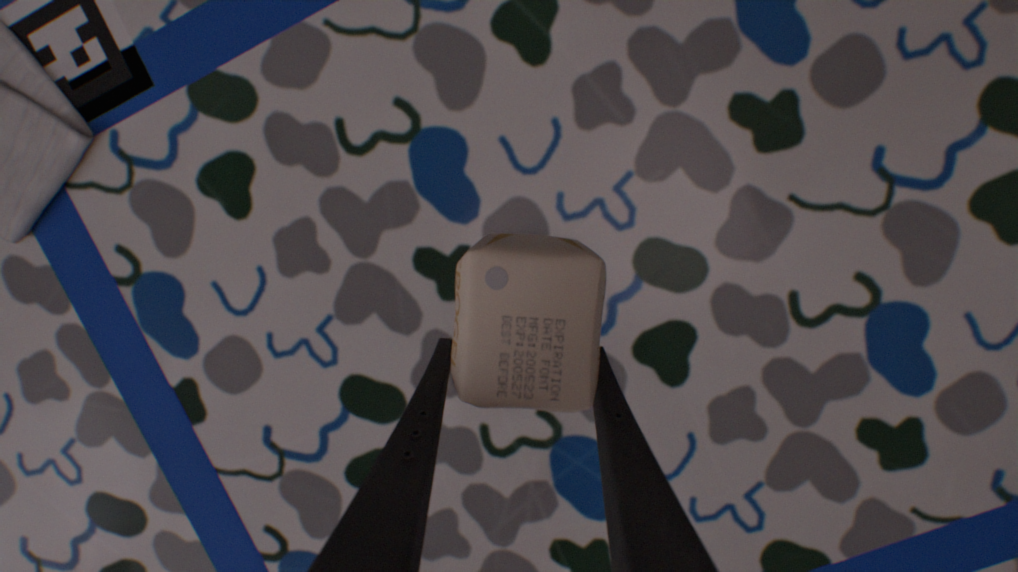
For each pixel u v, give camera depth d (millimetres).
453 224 338
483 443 357
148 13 333
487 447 357
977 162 310
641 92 319
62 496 387
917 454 337
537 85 322
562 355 134
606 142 324
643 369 342
